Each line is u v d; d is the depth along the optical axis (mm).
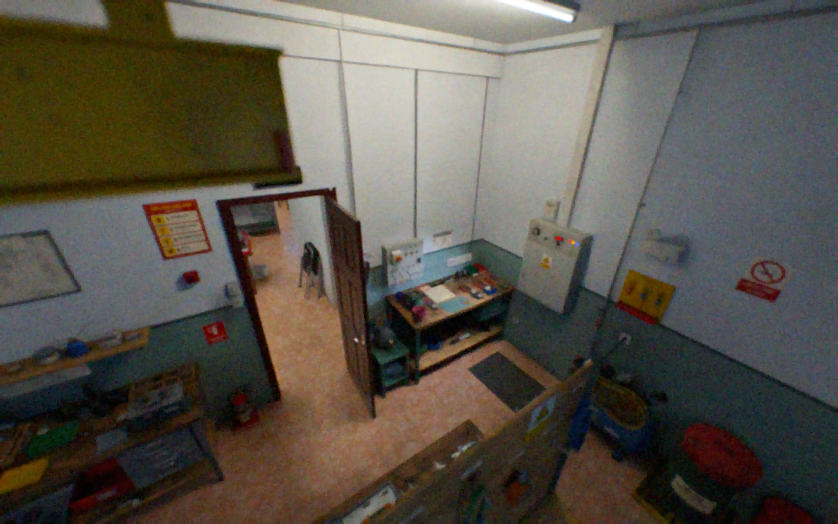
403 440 2966
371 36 2455
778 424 2152
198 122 438
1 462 1883
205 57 416
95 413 2226
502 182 3678
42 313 2020
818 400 1967
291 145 515
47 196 357
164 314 2417
